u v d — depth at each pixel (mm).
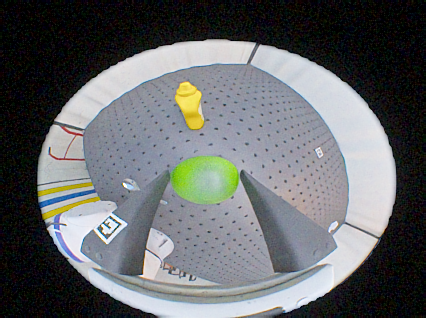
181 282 781
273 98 293
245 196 340
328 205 383
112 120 261
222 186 83
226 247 367
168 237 346
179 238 349
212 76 258
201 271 392
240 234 360
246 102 294
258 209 66
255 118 306
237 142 316
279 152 328
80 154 506
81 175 655
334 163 353
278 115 307
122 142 287
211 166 83
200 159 92
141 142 295
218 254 372
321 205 376
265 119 308
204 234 352
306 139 327
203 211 339
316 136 327
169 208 331
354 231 268
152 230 324
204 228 348
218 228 351
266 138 319
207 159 90
